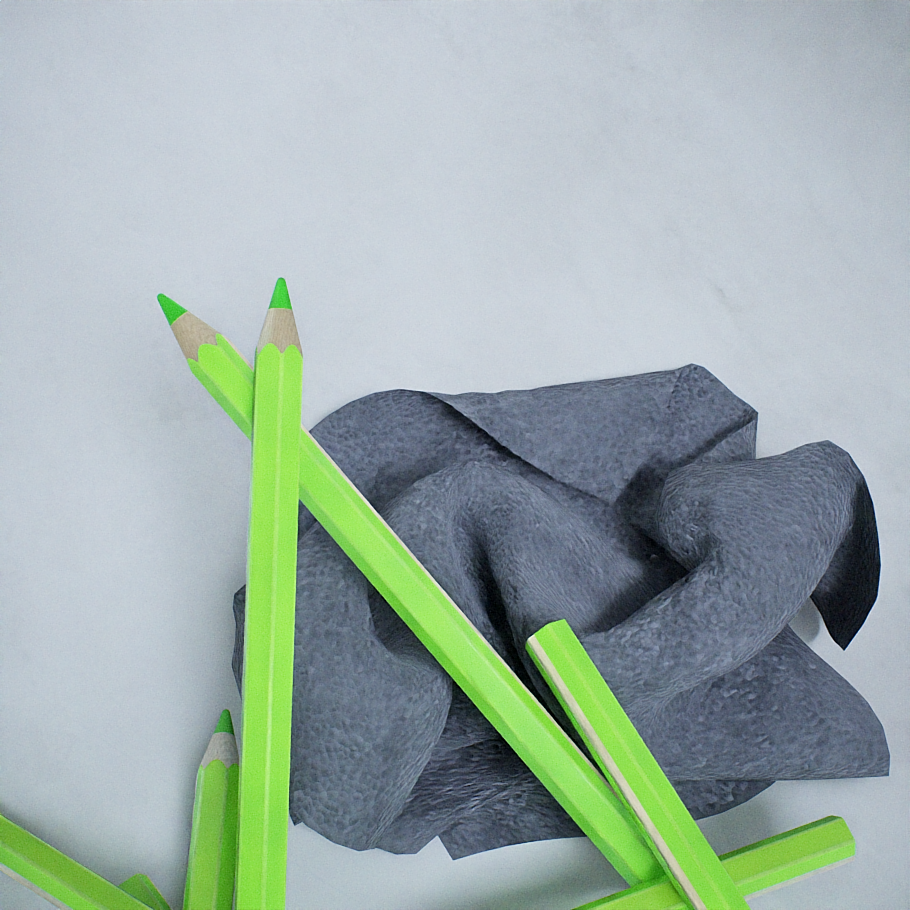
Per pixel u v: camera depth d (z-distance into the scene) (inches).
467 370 18.88
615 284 19.78
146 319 19.32
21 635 16.54
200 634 16.57
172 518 17.49
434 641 13.98
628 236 20.31
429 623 13.97
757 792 15.52
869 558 16.10
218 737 14.89
